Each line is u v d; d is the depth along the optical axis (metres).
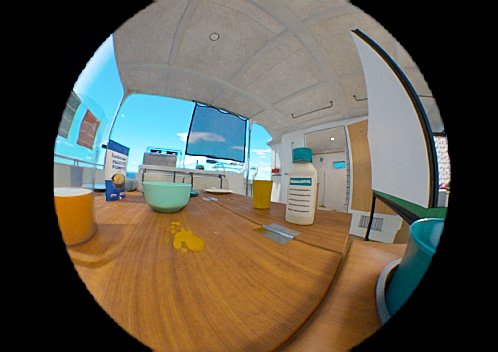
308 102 1.346
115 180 0.178
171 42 0.332
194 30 0.297
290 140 2.496
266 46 0.554
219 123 1.708
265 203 0.363
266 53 0.646
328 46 0.375
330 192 3.245
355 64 0.406
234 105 1.621
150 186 0.178
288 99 1.344
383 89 0.123
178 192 0.219
